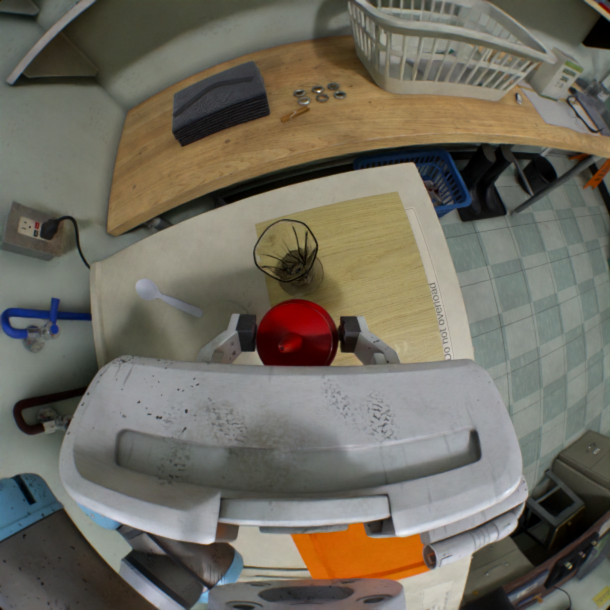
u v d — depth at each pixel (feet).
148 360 0.318
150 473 0.195
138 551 0.395
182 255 1.152
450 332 0.962
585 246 3.511
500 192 3.970
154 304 1.152
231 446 0.235
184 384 0.291
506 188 3.953
